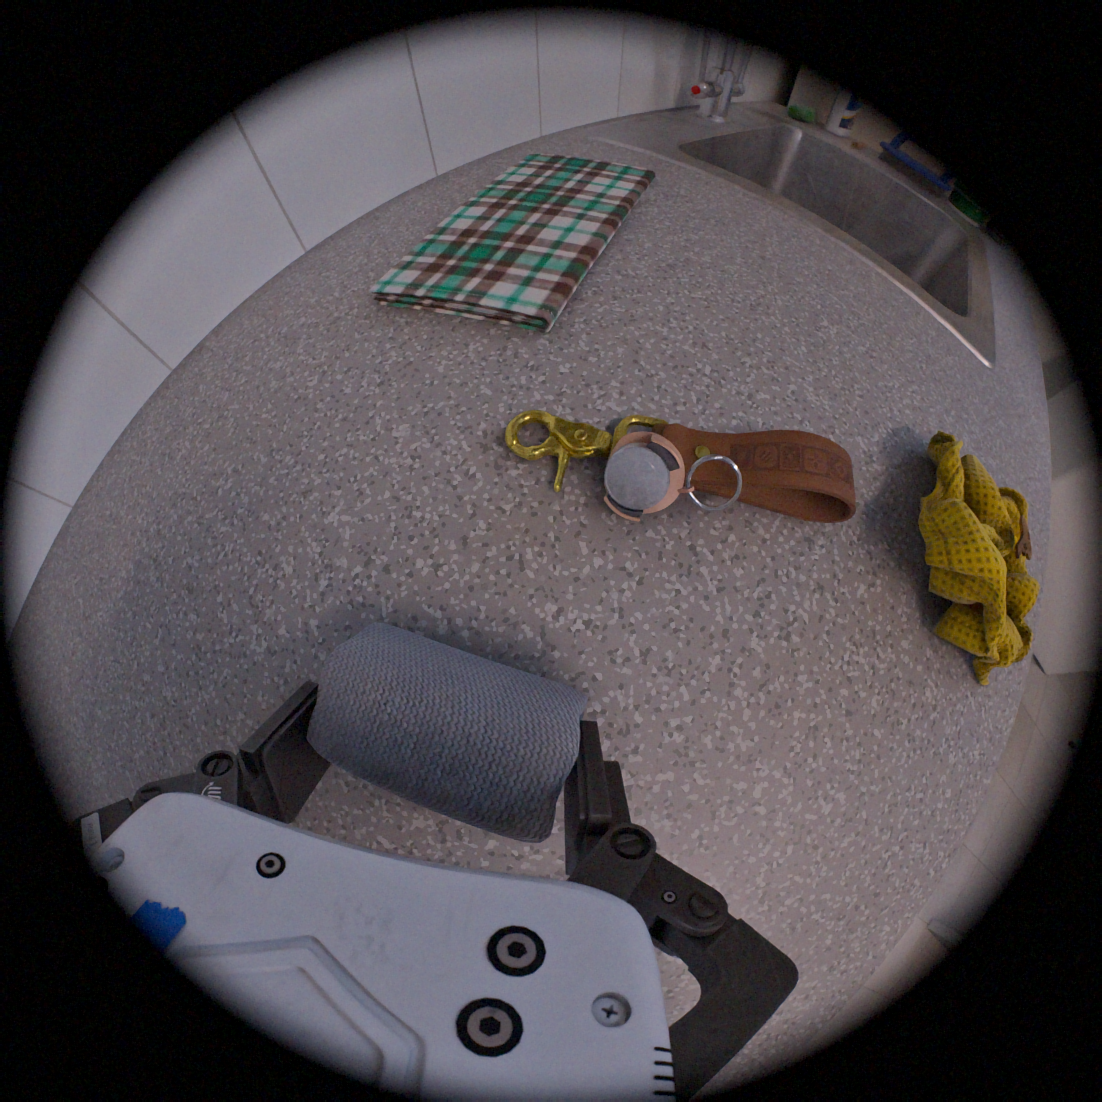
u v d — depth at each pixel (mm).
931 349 199
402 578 158
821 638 147
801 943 109
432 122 209
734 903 118
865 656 144
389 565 159
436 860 127
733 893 120
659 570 157
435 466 171
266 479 173
